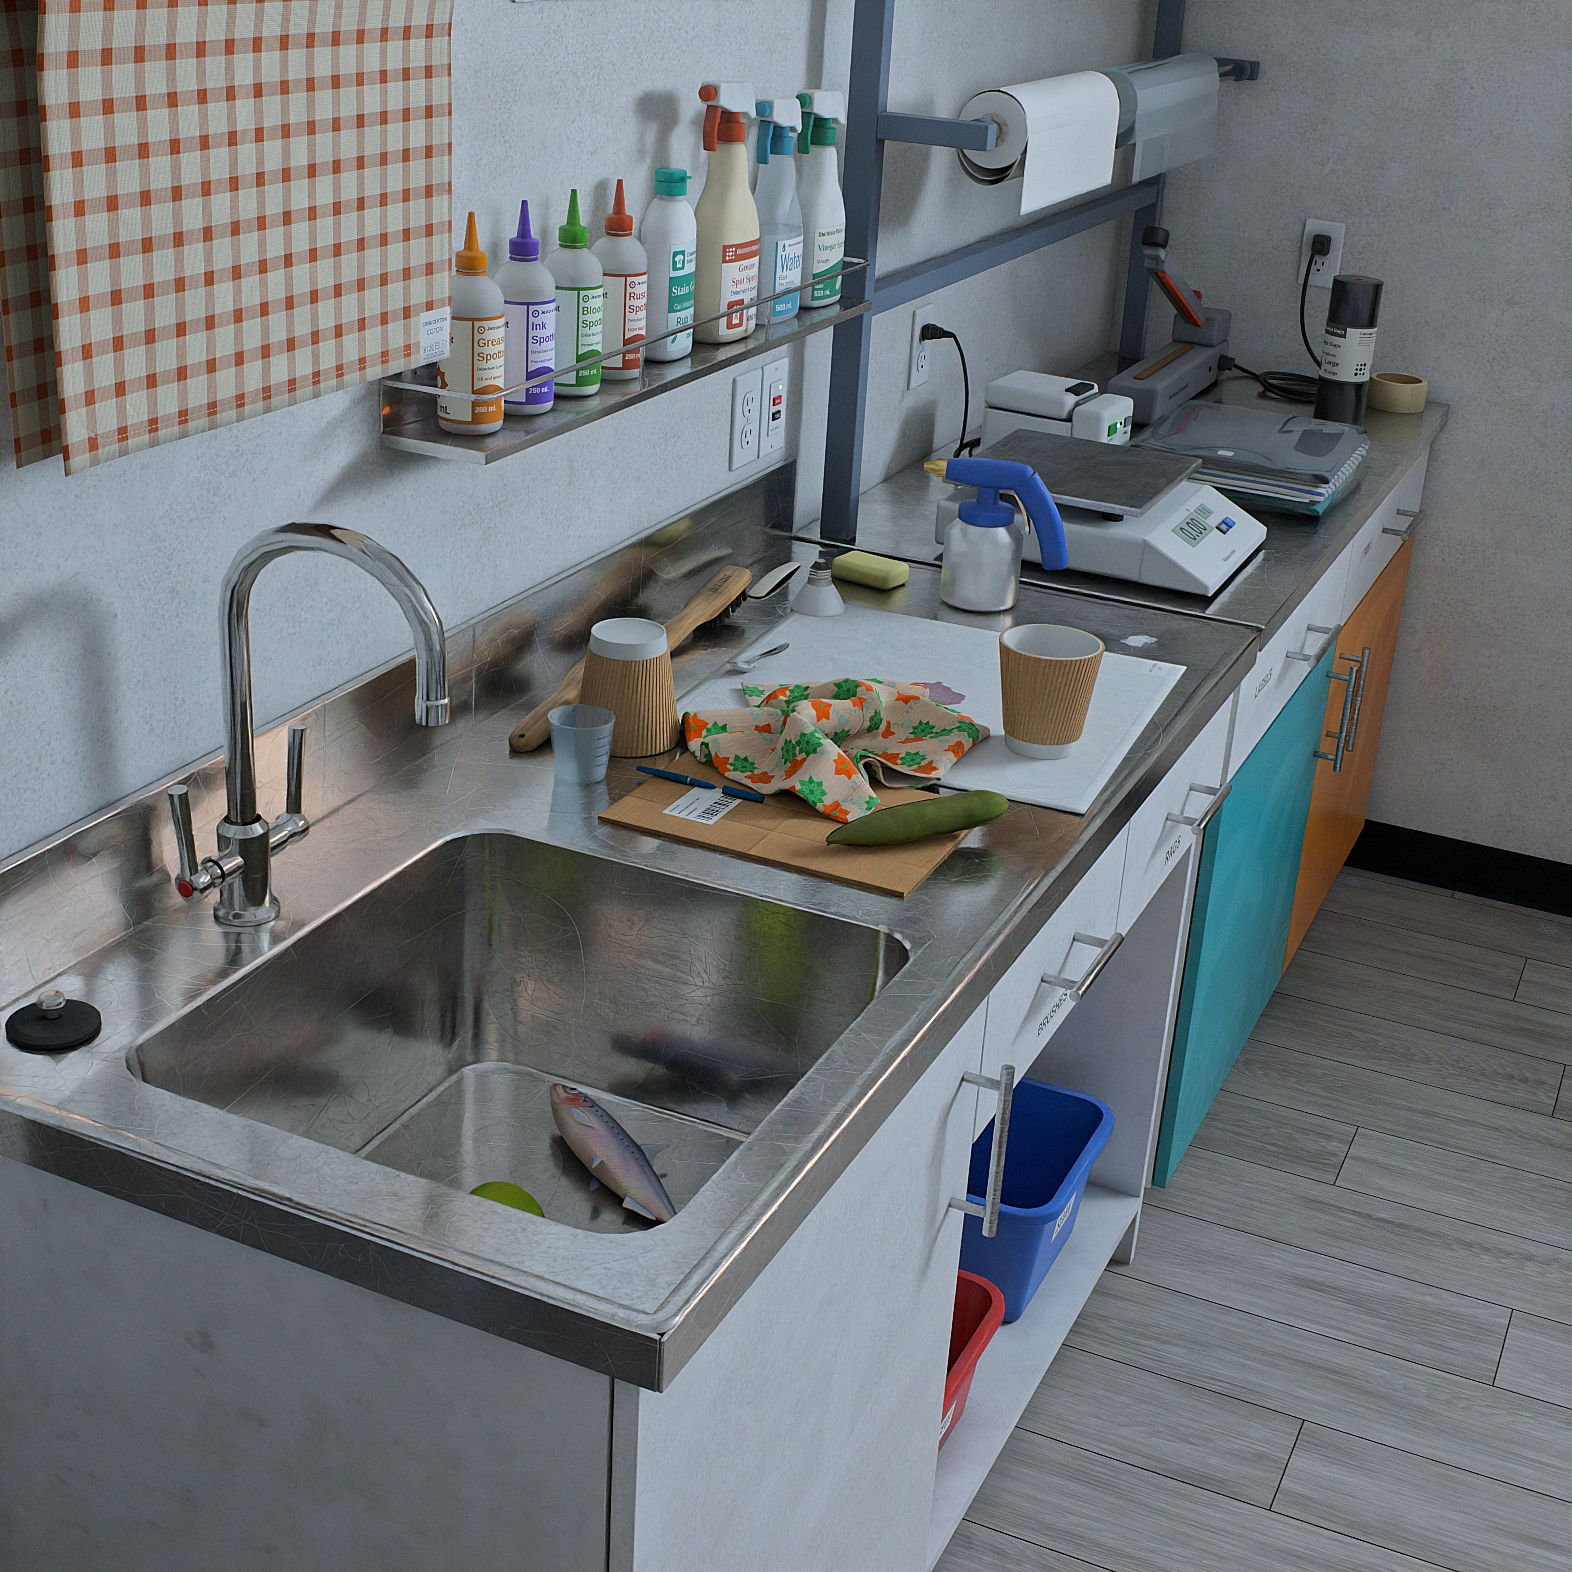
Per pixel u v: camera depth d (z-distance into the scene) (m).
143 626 1.677
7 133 1.332
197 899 1.681
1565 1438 2.629
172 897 1.759
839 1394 1.724
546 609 2.227
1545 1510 2.508
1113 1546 2.419
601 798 2.007
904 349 3.036
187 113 1.411
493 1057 2.008
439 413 1.922
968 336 3.267
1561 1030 3.579
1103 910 2.206
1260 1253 2.953
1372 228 3.713
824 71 2.595
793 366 2.701
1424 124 3.620
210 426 1.507
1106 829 2.052
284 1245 1.405
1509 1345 2.794
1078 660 2.097
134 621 1.666
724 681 2.296
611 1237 1.385
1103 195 3.745
